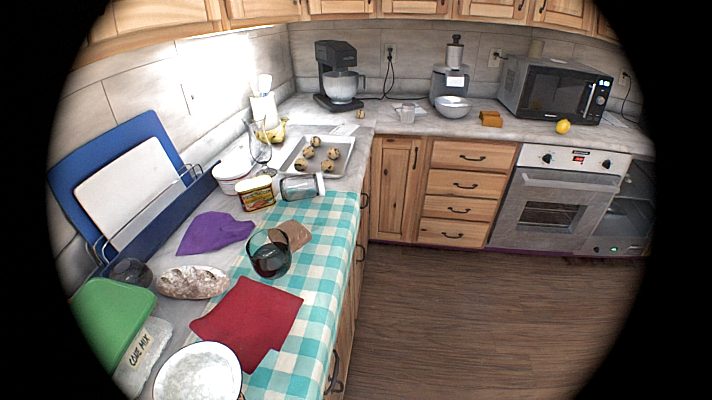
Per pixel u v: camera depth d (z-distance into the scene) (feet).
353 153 3.496
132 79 2.187
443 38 5.124
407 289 5.176
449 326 4.507
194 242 2.179
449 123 4.332
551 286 5.027
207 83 3.247
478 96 5.597
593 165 4.025
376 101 5.418
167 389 0.987
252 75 4.298
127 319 1.240
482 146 4.209
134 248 1.866
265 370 1.366
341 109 4.811
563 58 4.865
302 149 3.618
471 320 4.573
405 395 3.631
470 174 4.524
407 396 3.617
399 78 5.711
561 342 4.055
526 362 3.867
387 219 5.393
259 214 2.488
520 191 4.523
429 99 5.488
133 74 2.188
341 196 2.696
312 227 2.322
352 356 4.144
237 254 2.079
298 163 3.049
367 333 4.465
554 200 4.502
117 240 1.901
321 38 5.495
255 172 3.138
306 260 2.017
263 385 1.300
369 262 5.755
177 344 1.464
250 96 4.068
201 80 3.130
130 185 2.061
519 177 4.379
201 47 3.045
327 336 1.584
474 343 4.222
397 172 4.739
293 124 4.426
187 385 1.083
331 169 3.042
